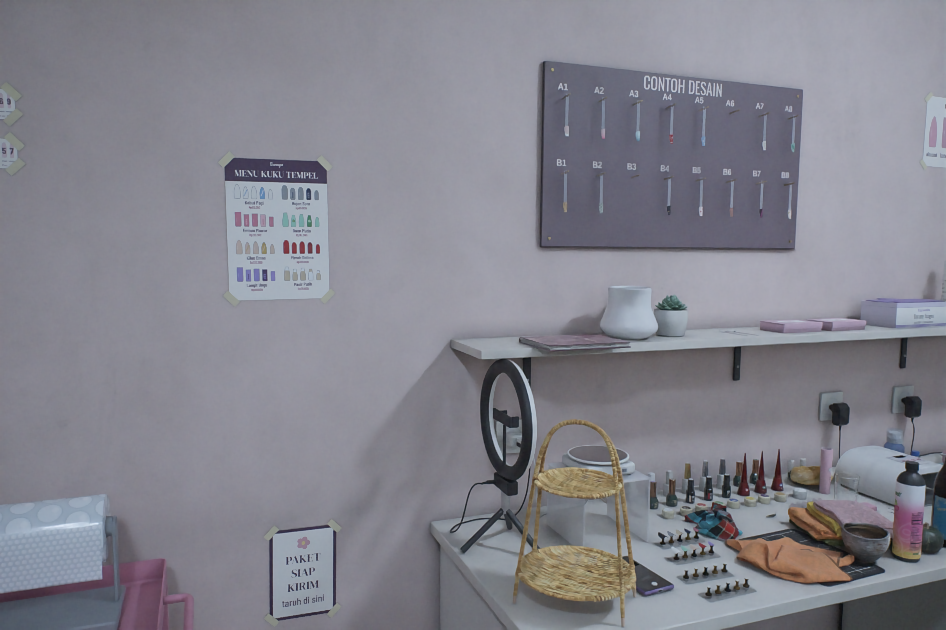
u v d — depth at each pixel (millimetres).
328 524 1614
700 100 1848
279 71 1486
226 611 1553
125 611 1323
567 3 1704
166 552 1497
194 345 1478
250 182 1485
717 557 1515
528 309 1744
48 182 1357
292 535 1588
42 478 1401
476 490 1740
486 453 1740
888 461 1892
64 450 1410
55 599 1326
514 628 1243
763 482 1912
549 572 1345
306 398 1571
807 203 2026
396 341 1632
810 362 2087
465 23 1619
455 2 1606
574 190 1742
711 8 1849
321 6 1503
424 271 1640
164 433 1473
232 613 1558
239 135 1470
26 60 1325
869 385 2182
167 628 1447
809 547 1557
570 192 1739
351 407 1609
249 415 1531
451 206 1648
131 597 1376
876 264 2144
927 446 2301
